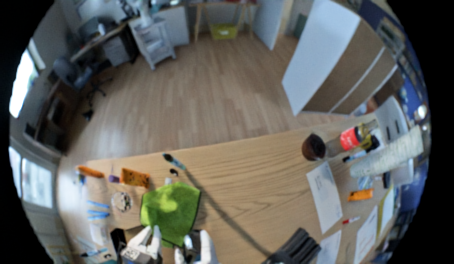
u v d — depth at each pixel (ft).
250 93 4.536
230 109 4.225
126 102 4.418
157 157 1.098
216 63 5.279
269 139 1.181
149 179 1.009
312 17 2.039
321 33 2.004
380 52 0.942
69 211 2.145
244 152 1.129
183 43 6.080
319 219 0.821
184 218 0.855
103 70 5.754
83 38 3.271
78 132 3.817
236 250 0.765
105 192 0.907
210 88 4.614
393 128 1.317
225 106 4.273
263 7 4.839
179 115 4.121
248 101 4.377
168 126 3.951
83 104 4.560
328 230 0.749
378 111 2.201
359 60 1.582
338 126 1.257
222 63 5.282
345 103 3.277
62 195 2.357
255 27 6.650
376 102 5.189
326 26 1.718
